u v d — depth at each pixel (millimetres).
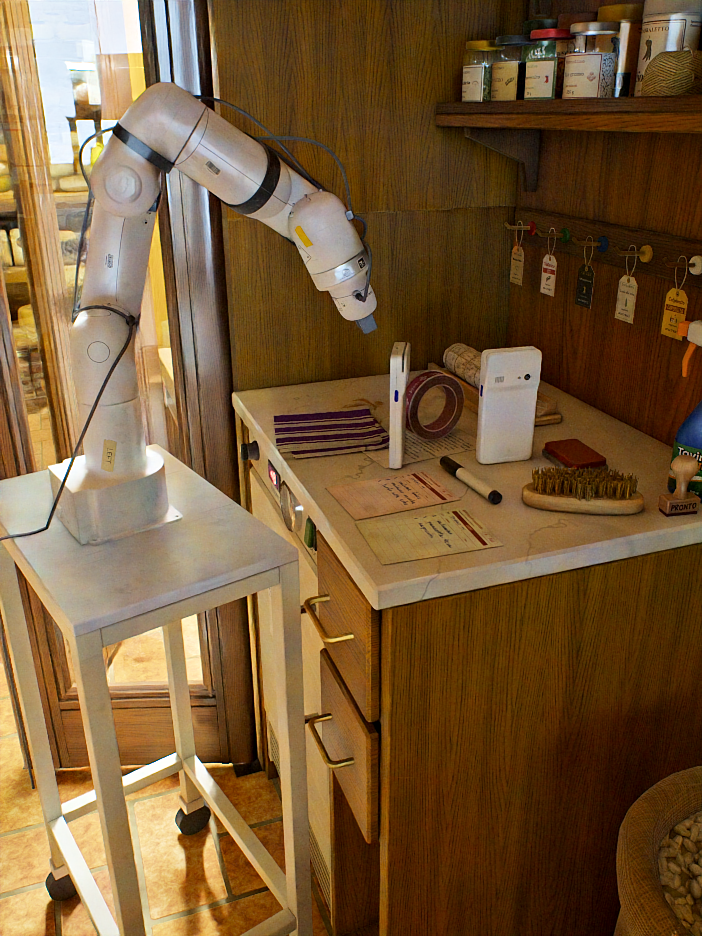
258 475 1483
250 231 1400
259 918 1513
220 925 1501
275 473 1328
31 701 1372
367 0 1328
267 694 1679
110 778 990
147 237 1103
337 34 1332
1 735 1967
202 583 977
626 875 823
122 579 982
